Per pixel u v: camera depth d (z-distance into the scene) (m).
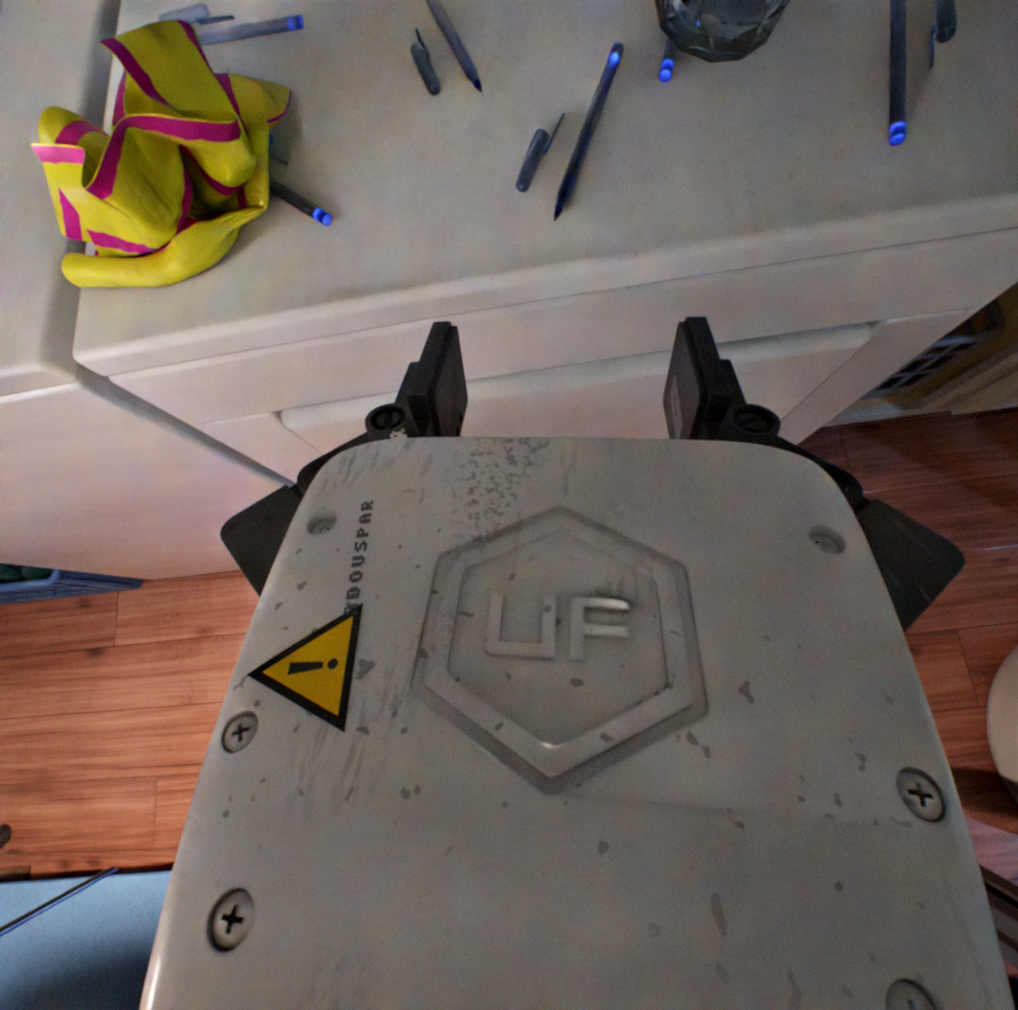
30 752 1.223
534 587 0.073
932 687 1.018
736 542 0.075
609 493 0.083
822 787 0.053
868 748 0.056
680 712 0.060
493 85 0.337
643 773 0.055
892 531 0.099
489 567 0.076
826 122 0.299
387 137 0.338
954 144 0.285
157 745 1.189
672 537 0.076
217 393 0.393
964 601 1.047
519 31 0.345
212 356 0.345
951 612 1.045
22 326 0.340
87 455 0.480
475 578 0.075
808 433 0.643
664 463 0.086
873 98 0.299
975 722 0.994
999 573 1.050
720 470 0.084
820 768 0.054
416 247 0.314
